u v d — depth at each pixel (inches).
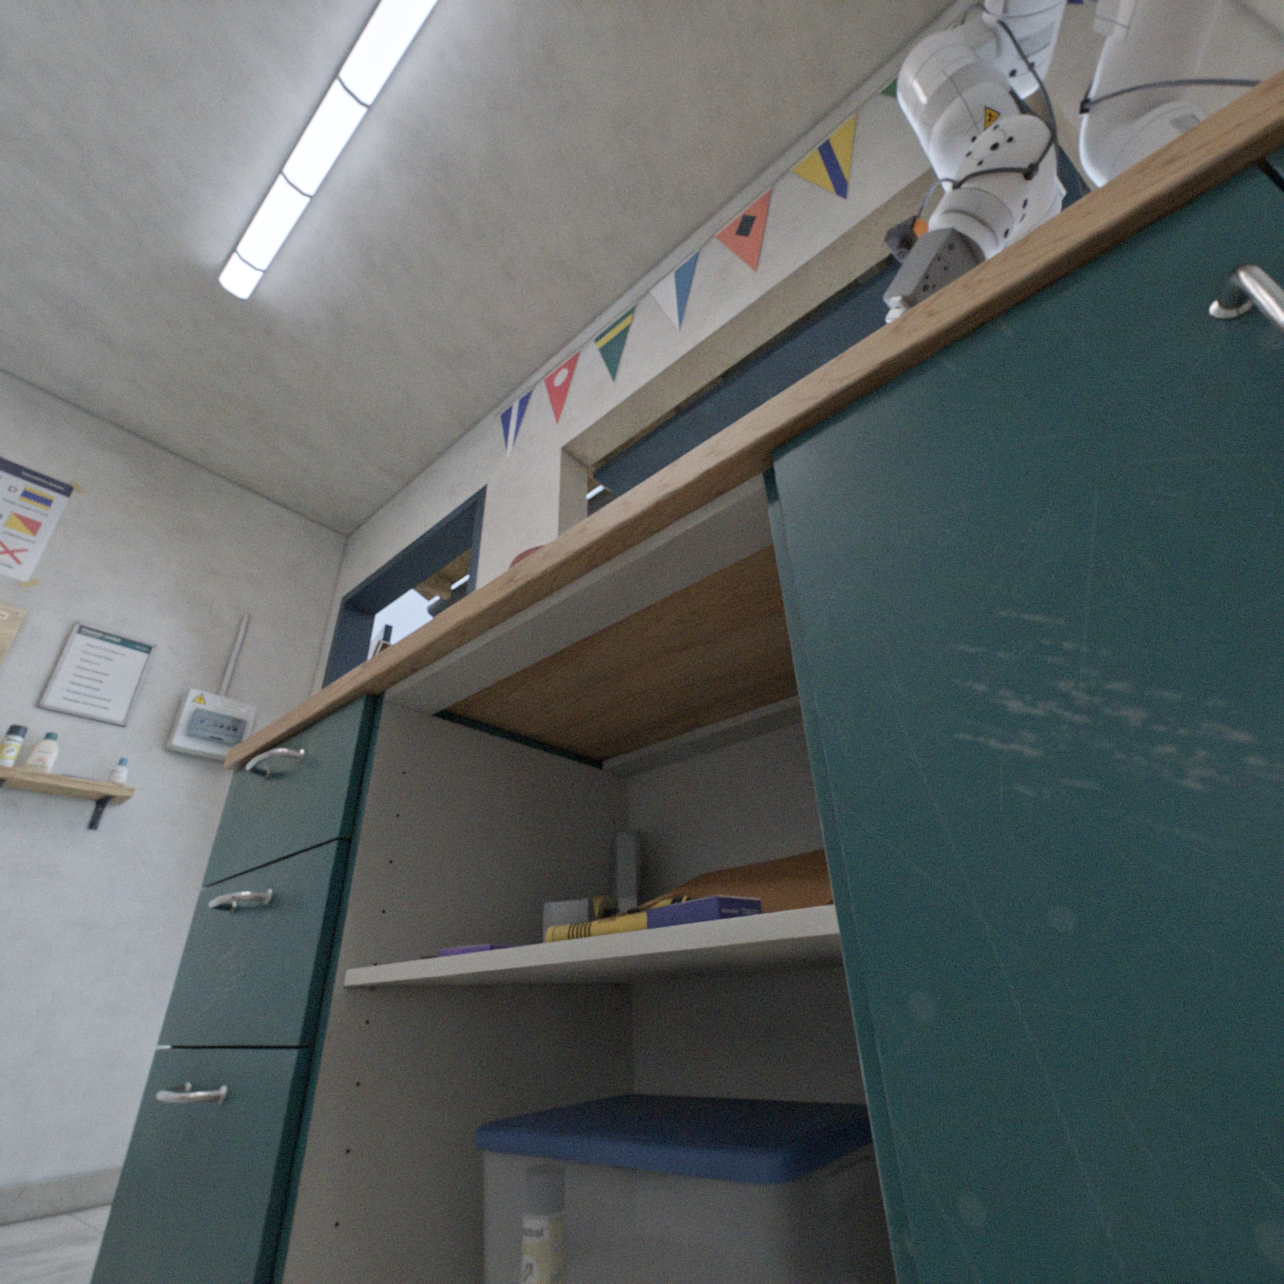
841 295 90.40
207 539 102.92
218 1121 31.61
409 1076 31.71
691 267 74.43
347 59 61.60
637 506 25.49
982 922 13.45
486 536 85.22
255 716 99.46
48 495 88.42
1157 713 12.73
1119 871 12.27
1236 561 12.75
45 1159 68.23
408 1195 29.92
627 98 65.47
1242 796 11.51
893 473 18.79
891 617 17.24
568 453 81.21
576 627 31.28
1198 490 13.59
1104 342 16.02
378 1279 27.93
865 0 59.77
